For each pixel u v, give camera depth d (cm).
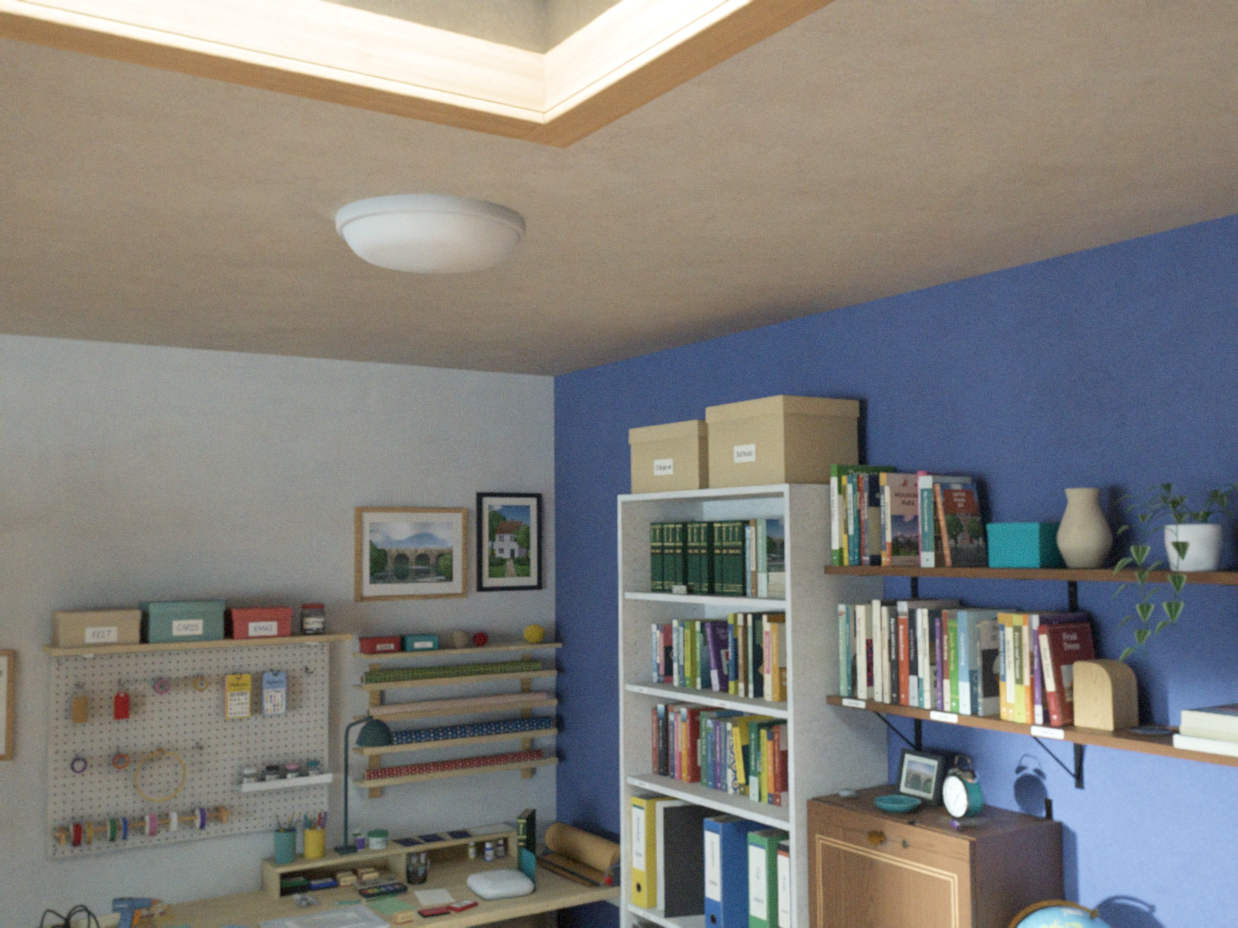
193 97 176.4
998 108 183.8
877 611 297.5
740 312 346.2
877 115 186.4
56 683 369.7
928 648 283.7
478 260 243.8
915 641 287.6
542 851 447.9
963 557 283.4
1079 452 274.4
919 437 315.1
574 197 229.3
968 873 258.3
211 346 397.2
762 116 186.4
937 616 286.0
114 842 376.0
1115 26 154.7
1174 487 254.7
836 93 177.1
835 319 342.9
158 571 391.6
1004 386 292.5
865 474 303.6
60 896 370.3
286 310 337.3
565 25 181.6
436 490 446.7
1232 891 241.8
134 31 151.6
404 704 424.9
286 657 408.8
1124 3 148.1
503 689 456.9
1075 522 255.7
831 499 310.9
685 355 403.2
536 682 464.8
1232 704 236.2
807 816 301.1
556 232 255.1
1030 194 230.0
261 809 401.2
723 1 146.9
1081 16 151.7
